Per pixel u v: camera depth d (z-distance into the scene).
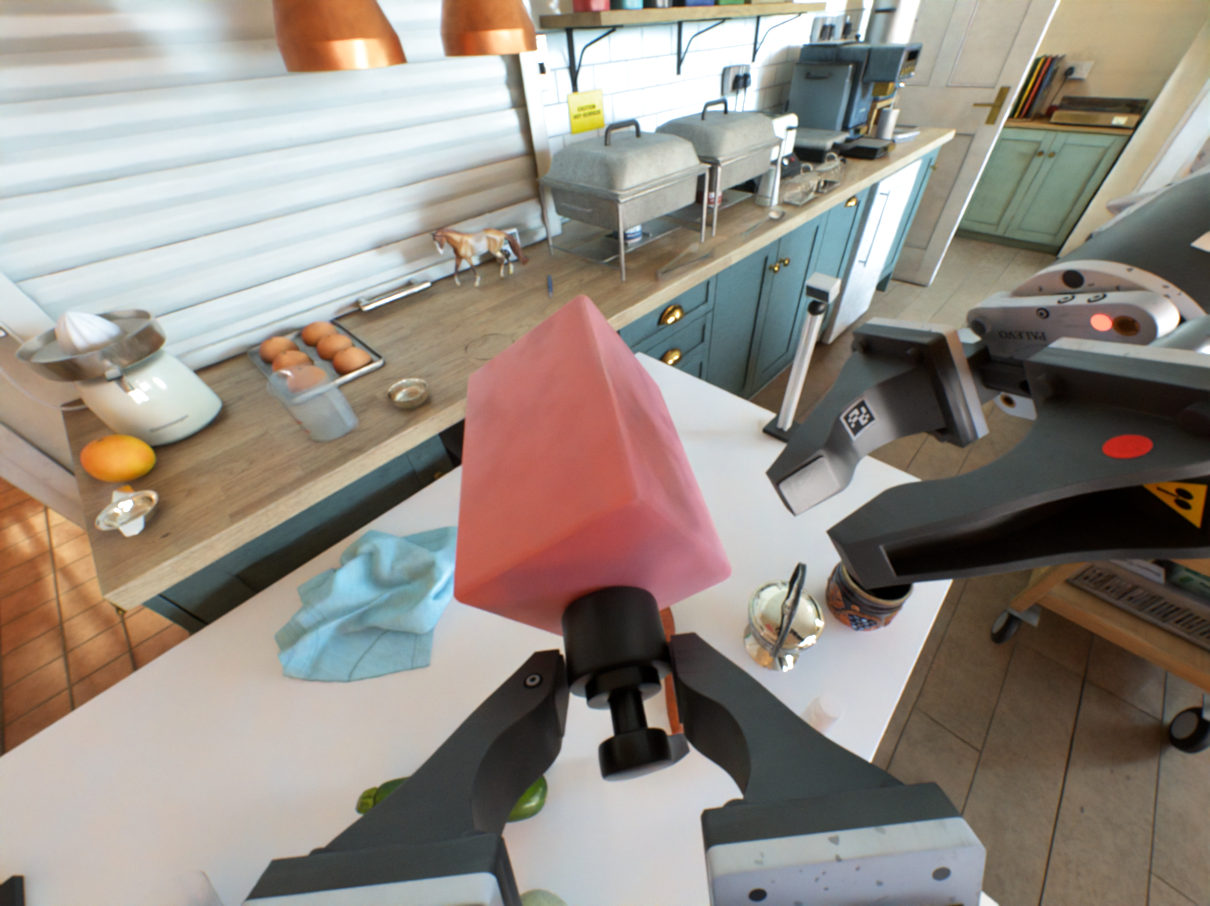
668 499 0.146
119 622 1.517
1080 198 3.060
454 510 0.773
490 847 0.076
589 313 0.195
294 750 0.523
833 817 0.073
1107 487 0.090
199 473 0.715
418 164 1.084
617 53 1.388
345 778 0.501
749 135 1.297
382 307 1.118
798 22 1.949
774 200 1.565
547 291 1.145
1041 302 0.127
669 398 0.974
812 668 0.564
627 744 0.120
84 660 1.427
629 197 1.042
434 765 0.105
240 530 0.646
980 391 0.153
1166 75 2.790
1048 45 3.035
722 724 0.114
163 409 0.731
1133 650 1.113
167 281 0.860
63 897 0.440
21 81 0.666
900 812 0.073
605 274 1.206
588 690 0.134
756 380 2.008
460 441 1.058
